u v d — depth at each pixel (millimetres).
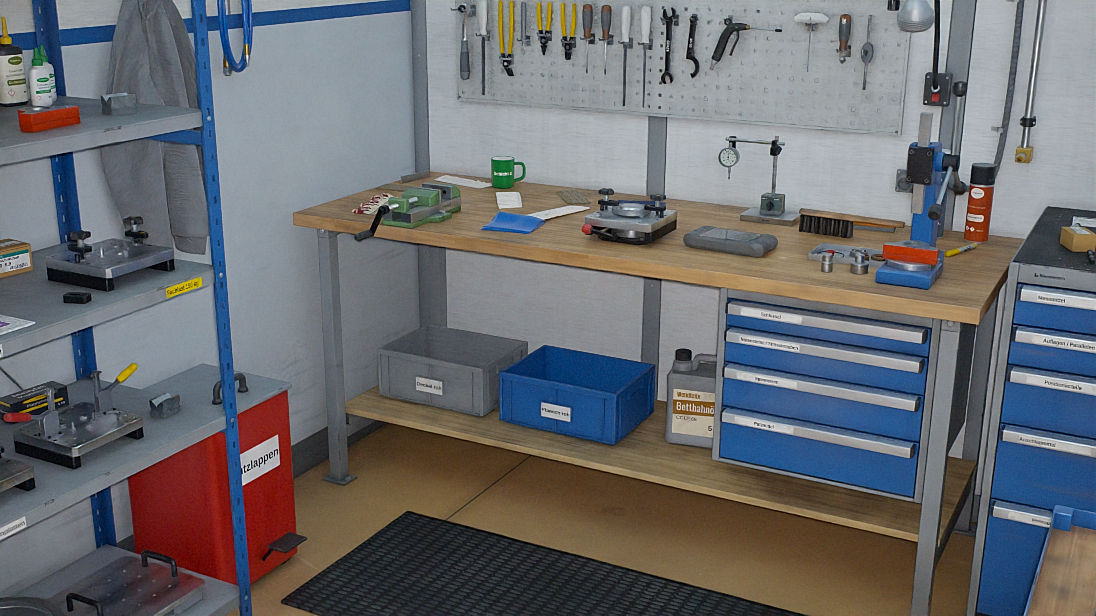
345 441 3968
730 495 3390
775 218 3583
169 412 2904
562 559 3495
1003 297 3523
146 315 3317
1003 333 2889
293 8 3665
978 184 3344
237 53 3480
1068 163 3347
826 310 3065
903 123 3526
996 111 3399
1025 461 2945
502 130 4156
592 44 3899
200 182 3194
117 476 2631
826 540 3628
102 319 2529
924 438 3033
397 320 4409
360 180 4088
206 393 3267
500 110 4139
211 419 2886
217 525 3177
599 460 3587
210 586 3088
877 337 3021
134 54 3062
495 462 4139
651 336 4096
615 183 4009
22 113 2414
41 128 2433
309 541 3604
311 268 3924
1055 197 3386
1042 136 3360
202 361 3538
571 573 3420
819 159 3669
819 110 3613
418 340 4204
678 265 3157
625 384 3936
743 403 3241
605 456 3614
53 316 2462
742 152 3777
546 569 3440
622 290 4102
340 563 3466
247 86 3537
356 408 3959
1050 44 3290
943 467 3012
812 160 3680
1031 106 3315
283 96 3682
